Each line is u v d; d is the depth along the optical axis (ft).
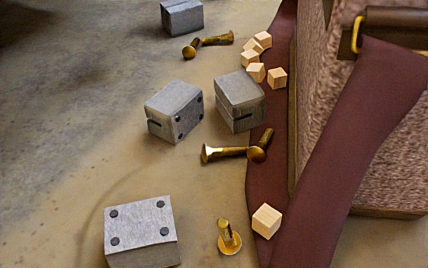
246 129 1.578
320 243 0.914
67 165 1.486
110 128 1.633
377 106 0.797
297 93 1.605
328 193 0.866
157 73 1.920
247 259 1.173
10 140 1.603
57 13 2.460
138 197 1.361
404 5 0.757
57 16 2.429
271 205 1.303
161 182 1.407
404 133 0.959
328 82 0.911
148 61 2.004
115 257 1.061
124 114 1.697
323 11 0.927
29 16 2.445
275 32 2.151
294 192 0.868
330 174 0.848
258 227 1.195
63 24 2.346
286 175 1.397
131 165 1.474
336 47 0.851
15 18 2.432
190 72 1.916
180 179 1.414
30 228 1.283
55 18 2.409
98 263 1.182
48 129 1.644
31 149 1.559
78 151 1.540
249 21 2.280
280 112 1.653
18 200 1.371
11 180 1.441
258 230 1.204
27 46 2.168
